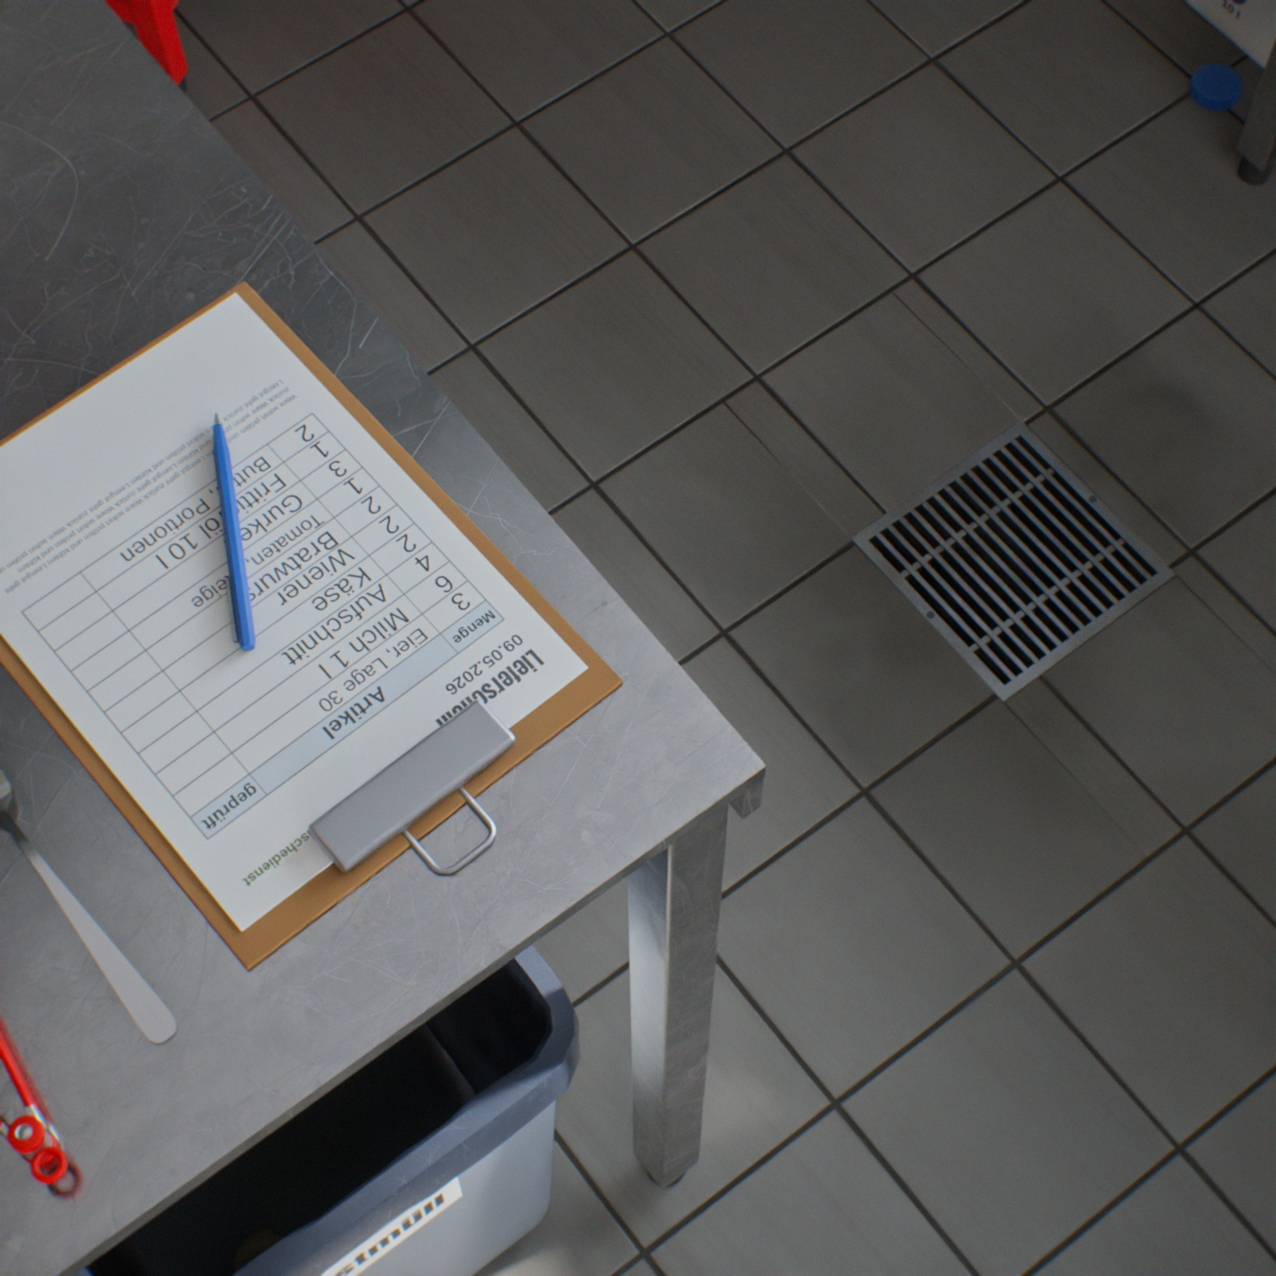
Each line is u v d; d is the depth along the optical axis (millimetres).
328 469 1150
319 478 1147
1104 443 2190
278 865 1049
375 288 2283
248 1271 1338
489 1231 1710
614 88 2402
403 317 2266
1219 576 2122
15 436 1162
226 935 1034
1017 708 2058
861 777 2027
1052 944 1953
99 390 1173
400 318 2266
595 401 2217
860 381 2226
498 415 2211
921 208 2325
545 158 2359
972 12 2448
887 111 2385
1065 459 2182
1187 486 2167
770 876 1984
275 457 1153
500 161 2358
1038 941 1955
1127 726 2049
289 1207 1832
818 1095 1892
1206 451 2185
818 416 2207
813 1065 1904
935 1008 1927
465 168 2354
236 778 1070
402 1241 1532
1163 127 2372
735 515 2155
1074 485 2168
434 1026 1860
